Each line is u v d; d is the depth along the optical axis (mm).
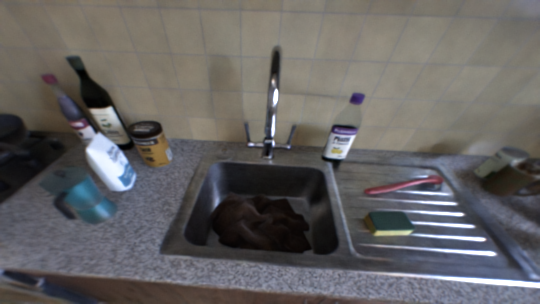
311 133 761
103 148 533
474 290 433
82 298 874
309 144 800
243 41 554
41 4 524
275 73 388
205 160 727
